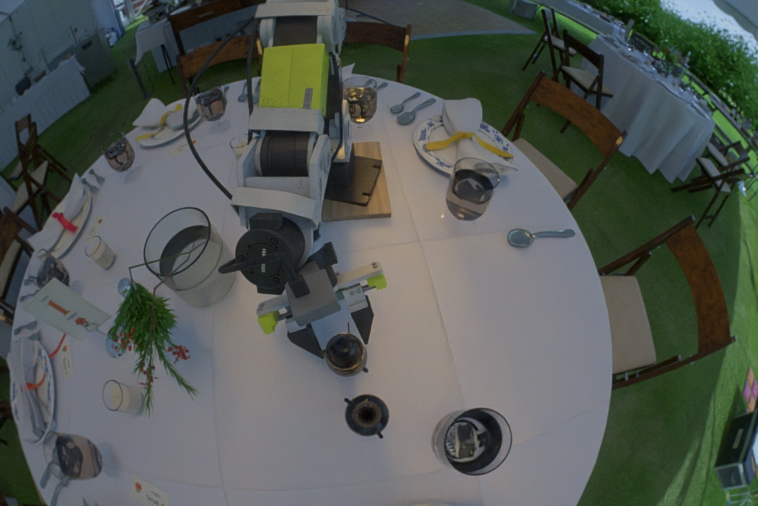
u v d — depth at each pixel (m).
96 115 2.326
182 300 0.478
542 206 0.619
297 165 0.288
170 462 0.325
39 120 2.239
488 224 0.585
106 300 0.462
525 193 0.637
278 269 0.257
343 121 0.455
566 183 1.092
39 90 1.950
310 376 0.426
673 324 1.210
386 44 1.270
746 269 1.430
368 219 0.582
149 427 0.350
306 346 0.367
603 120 0.895
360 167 0.623
